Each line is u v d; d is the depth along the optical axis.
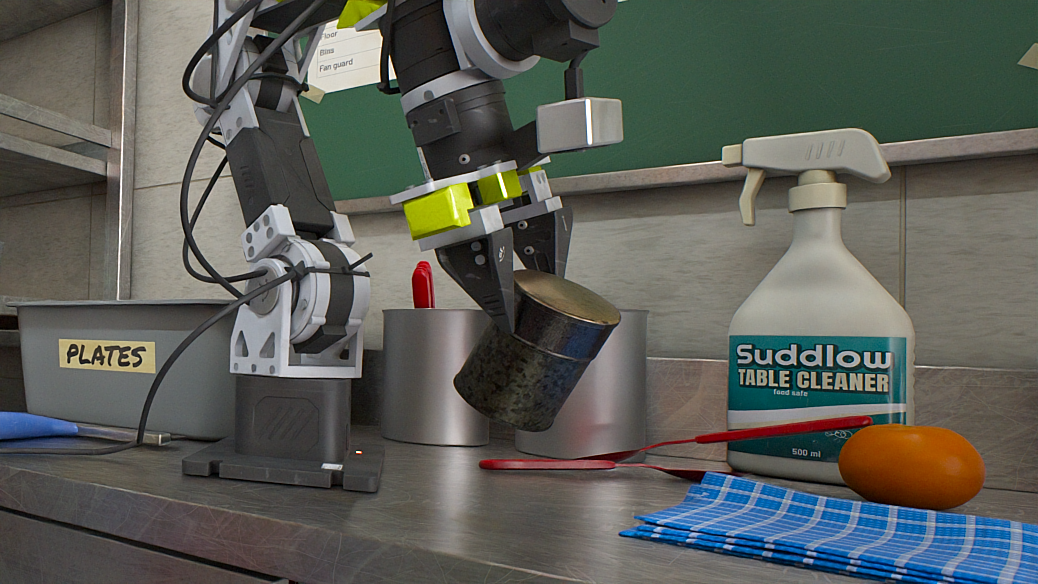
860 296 0.565
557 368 0.447
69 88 1.272
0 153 1.042
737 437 0.553
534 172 0.488
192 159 0.494
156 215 1.139
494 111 0.453
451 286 0.855
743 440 0.611
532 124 0.440
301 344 0.567
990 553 0.346
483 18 0.421
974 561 0.334
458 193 0.417
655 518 0.396
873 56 0.627
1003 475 0.571
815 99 0.649
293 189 0.587
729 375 0.626
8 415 0.672
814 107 0.649
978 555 0.344
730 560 0.348
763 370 0.600
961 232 0.601
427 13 0.455
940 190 0.609
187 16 1.114
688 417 0.697
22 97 1.350
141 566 0.467
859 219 0.639
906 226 0.621
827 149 0.587
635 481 0.559
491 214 0.435
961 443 0.470
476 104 0.452
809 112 0.651
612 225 0.756
